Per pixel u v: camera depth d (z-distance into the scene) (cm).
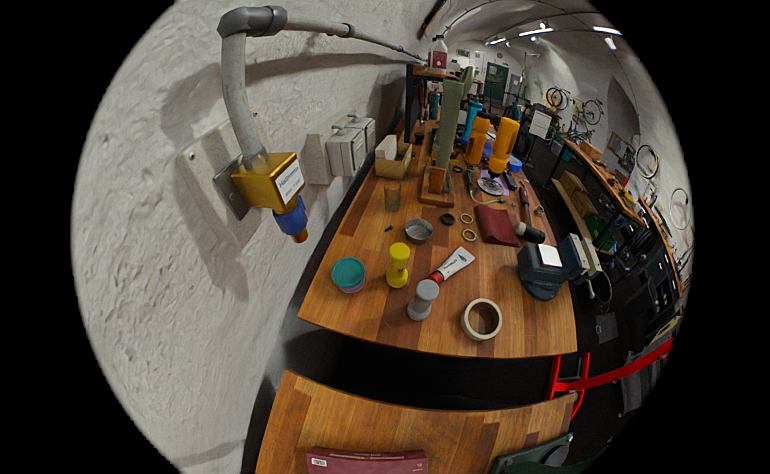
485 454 15.6
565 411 15.7
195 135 10.2
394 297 40.4
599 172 101.6
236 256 23.6
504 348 31.0
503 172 69.9
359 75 42.5
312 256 57.8
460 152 84.9
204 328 17.0
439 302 39.3
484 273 43.3
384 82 68.8
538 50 245.8
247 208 17.1
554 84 326.1
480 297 39.3
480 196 62.5
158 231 9.0
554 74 285.3
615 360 51.9
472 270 44.0
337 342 94.3
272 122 20.9
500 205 59.6
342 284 37.7
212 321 18.8
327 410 24.8
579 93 223.0
